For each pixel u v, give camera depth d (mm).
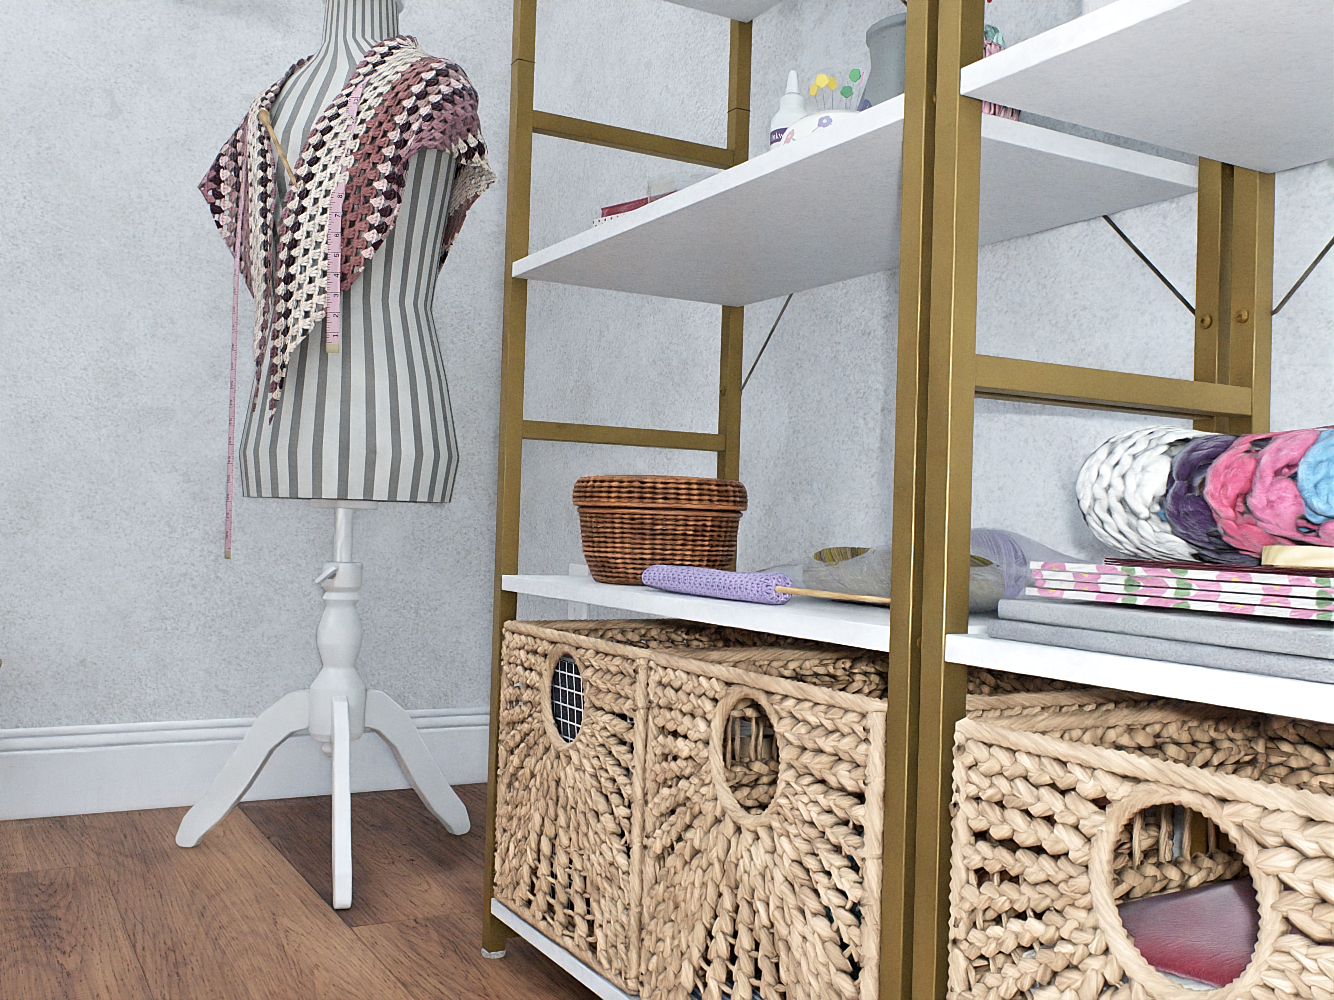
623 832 1140
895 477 785
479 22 2248
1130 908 734
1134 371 1059
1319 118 770
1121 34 651
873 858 796
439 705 2211
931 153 777
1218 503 659
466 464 2236
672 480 1181
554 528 2076
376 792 2129
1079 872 650
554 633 1228
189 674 2007
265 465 1650
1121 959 622
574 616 1981
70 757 1909
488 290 2256
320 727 1677
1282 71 695
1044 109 769
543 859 1229
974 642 721
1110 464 734
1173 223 1030
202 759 2002
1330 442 616
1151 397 832
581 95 2045
